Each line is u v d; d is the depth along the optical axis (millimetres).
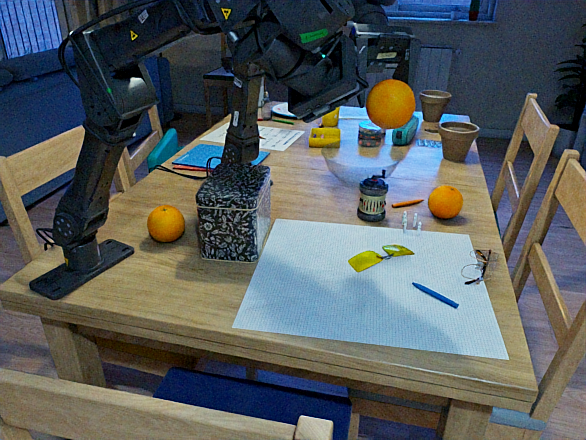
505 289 856
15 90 2462
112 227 1047
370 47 745
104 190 796
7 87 2461
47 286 837
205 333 763
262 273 895
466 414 752
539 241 1158
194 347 787
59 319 843
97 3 4108
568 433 1456
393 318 783
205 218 894
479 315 791
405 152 1480
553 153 3591
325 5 510
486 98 3854
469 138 1352
